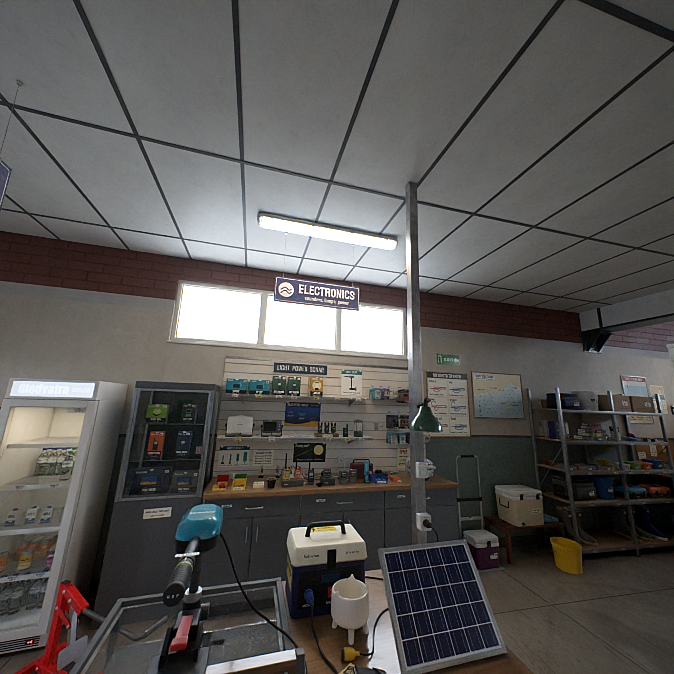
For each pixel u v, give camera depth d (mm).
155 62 1427
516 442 4073
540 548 3750
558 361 4540
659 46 1321
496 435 4012
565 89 1489
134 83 1525
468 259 3188
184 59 1408
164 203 2437
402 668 1007
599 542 3726
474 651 1090
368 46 1329
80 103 1643
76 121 1746
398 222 2576
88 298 3048
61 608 1985
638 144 1785
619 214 2408
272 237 2878
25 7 1262
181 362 3160
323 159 1936
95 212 2599
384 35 1287
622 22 1242
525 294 4125
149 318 3159
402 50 1340
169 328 3191
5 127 1818
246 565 2461
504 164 1938
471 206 2346
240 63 1413
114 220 2704
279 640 1139
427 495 2979
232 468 3072
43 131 1829
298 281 2717
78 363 2922
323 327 3726
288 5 1207
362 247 3006
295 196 2292
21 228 2907
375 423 3562
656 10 1208
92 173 2146
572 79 1445
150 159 1995
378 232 2734
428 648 1060
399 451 3579
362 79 1460
